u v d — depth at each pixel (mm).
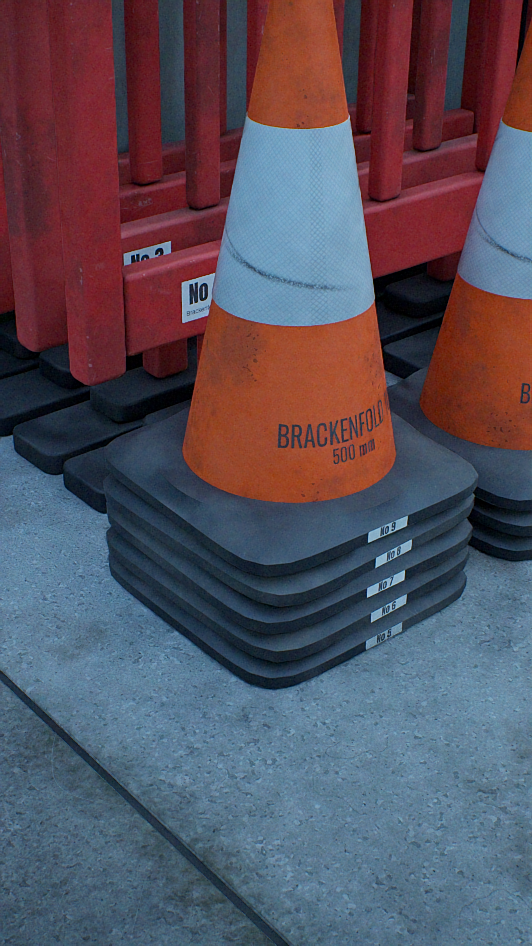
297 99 1152
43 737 1219
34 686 1282
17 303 1559
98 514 1553
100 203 1404
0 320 1931
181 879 1075
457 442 1515
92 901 1054
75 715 1246
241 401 1254
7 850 1100
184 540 1297
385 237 1714
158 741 1217
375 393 1285
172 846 1107
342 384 1248
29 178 1469
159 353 1699
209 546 1252
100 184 1394
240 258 1217
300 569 1223
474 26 2036
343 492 1283
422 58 1827
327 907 1052
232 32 2003
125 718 1244
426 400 1571
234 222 1218
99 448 1628
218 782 1172
